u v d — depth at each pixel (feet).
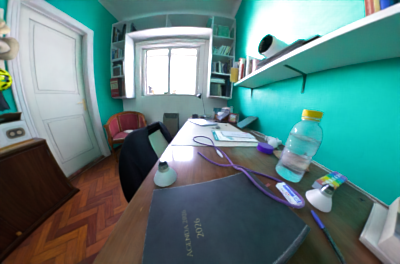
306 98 1.076
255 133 2.221
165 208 0.373
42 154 0.926
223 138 1.628
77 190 1.738
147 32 3.249
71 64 1.816
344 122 0.570
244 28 2.663
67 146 2.147
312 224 0.271
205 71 4.852
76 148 2.539
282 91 1.580
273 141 1.284
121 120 4.483
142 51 4.264
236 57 3.821
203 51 4.406
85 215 1.294
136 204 0.425
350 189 0.359
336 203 0.317
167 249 0.213
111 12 2.279
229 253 0.209
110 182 2.578
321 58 0.561
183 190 0.495
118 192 2.303
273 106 1.892
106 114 3.965
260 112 2.415
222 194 0.479
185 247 0.228
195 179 0.695
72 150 2.354
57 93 1.606
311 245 0.188
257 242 0.232
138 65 4.421
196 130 2.132
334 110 0.679
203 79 5.020
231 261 0.184
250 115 2.967
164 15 2.893
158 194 0.445
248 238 0.252
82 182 2.146
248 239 0.248
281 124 1.670
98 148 3.734
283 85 1.531
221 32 3.389
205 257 0.200
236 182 0.570
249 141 1.546
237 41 3.483
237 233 0.276
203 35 3.792
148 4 2.616
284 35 1.189
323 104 0.818
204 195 0.471
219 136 1.729
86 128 3.045
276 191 0.549
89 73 2.551
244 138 1.690
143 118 4.554
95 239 0.960
